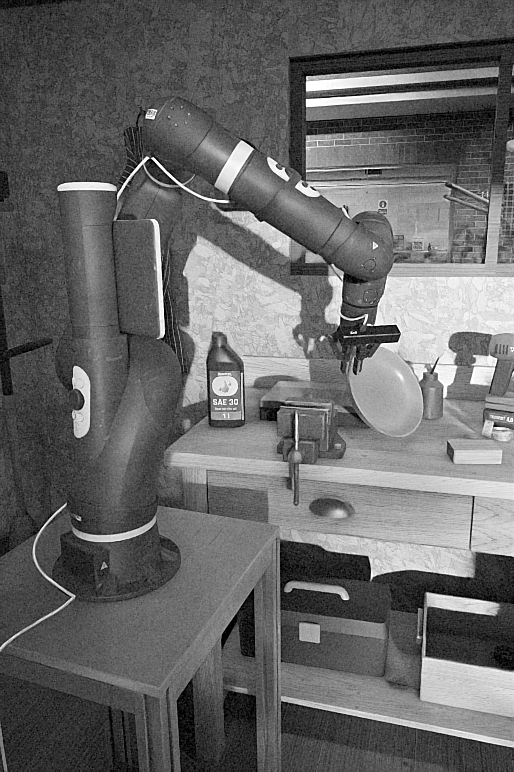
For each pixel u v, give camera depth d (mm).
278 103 1737
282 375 1914
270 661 1193
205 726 1613
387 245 1077
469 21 1560
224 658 1740
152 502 977
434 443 1426
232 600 962
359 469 1284
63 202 850
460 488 1234
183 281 1950
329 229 1035
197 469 1425
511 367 1500
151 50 1797
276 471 1337
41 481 2251
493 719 1512
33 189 2014
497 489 1214
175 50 1779
